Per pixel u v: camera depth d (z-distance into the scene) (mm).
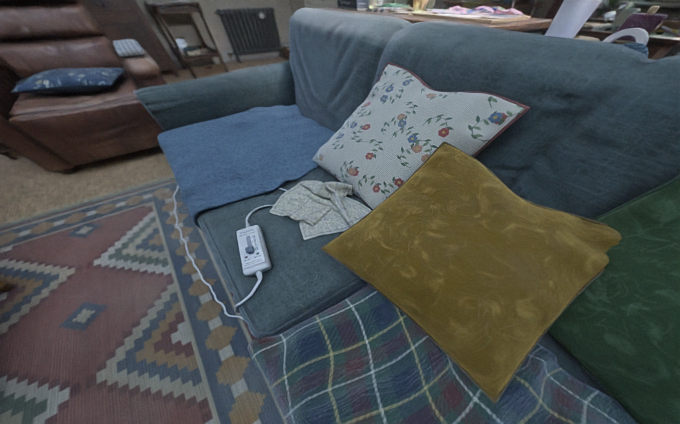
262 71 1055
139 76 1206
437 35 567
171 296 853
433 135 515
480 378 327
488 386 326
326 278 483
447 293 358
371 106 638
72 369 691
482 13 855
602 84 383
